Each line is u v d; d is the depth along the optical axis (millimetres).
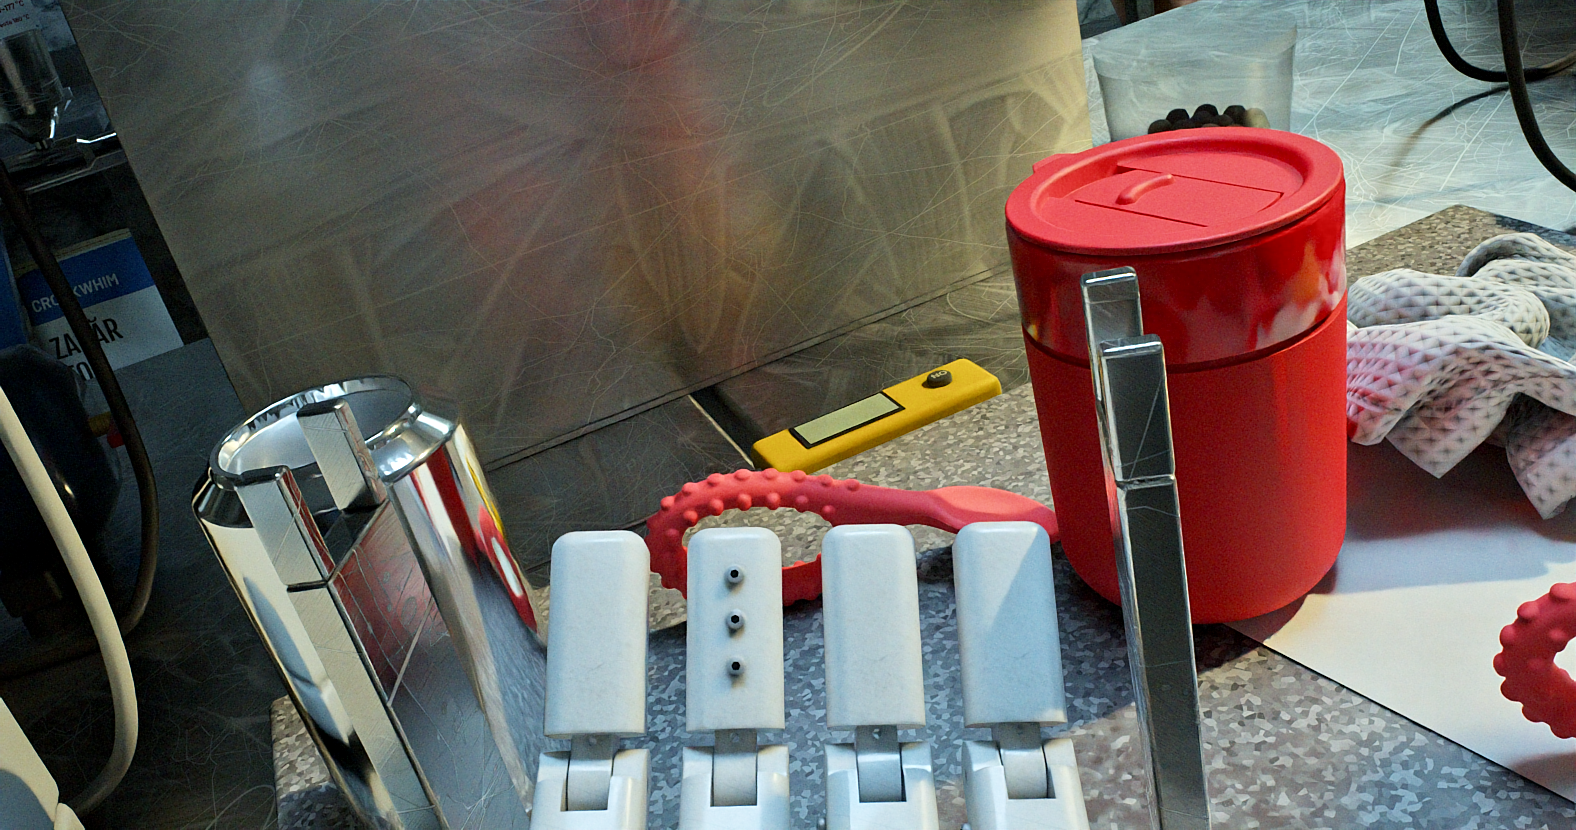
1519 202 611
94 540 627
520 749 328
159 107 490
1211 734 326
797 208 612
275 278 530
